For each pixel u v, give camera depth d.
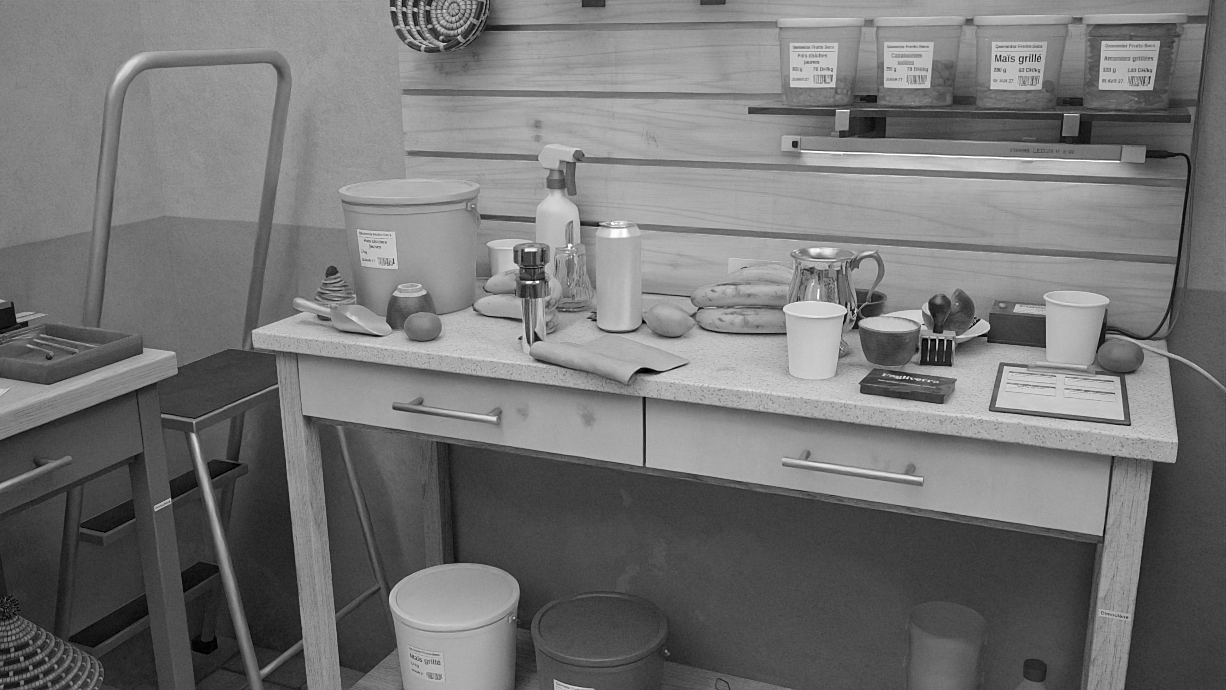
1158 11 1.485
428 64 1.945
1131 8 1.497
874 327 1.484
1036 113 1.390
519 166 1.924
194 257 2.298
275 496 2.379
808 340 1.405
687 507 1.983
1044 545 1.747
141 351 1.680
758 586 1.966
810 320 1.395
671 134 1.800
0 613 1.715
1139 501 1.259
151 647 2.388
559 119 1.872
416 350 1.577
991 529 1.774
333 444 2.278
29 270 2.025
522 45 1.865
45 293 2.060
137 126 2.215
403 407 1.587
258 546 2.437
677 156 1.805
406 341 1.619
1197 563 1.663
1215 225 1.541
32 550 2.088
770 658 1.993
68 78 2.059
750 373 1.451
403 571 2.289
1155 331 1.536
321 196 2.131
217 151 2.204
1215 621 1.674
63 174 2.070
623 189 1.858
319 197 2.134
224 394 1.909
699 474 1.474
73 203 2.096
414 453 2.200
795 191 1.742
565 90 1.854
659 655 1.778
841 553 1.886
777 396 1.375
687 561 2.011
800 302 1.460
